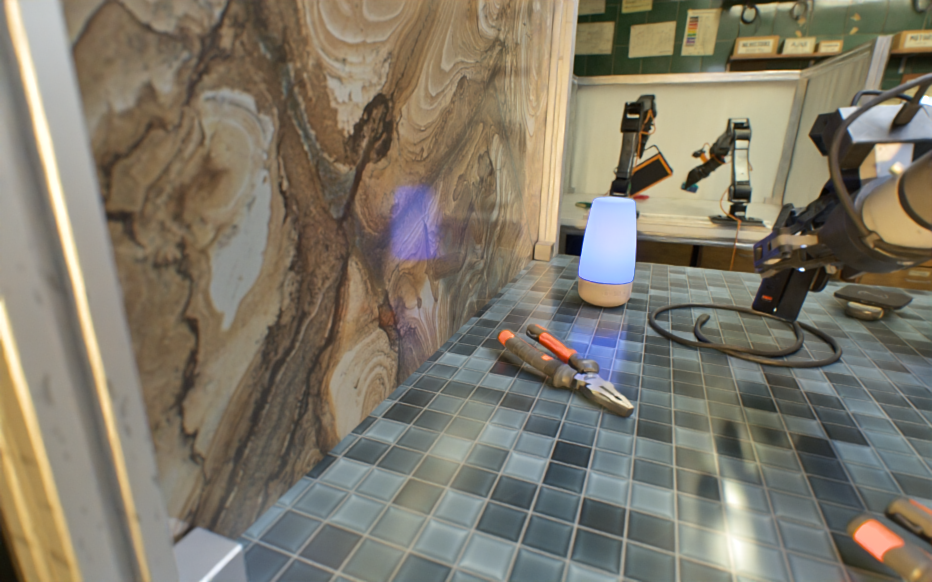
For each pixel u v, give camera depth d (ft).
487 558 1.043
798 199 8.032
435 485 1.257
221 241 0.939
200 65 0.849
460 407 1.615
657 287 2.918
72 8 0.659
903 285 9.920
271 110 1.014
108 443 0.663
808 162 7.790
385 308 1.578
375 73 1.351
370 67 1.325
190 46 0.827
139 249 0.790
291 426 1.210
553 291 2.820
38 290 0.551
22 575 0.698
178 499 0.924
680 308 2.568
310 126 1.132
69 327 0.614
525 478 1.286
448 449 1.400
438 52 1.692
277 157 1.047
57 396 0.583
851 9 10.175
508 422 1.535
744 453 1.399
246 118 0.956
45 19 0.524
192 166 0.860
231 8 0.892
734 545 1.084
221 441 1.005
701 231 6.649
